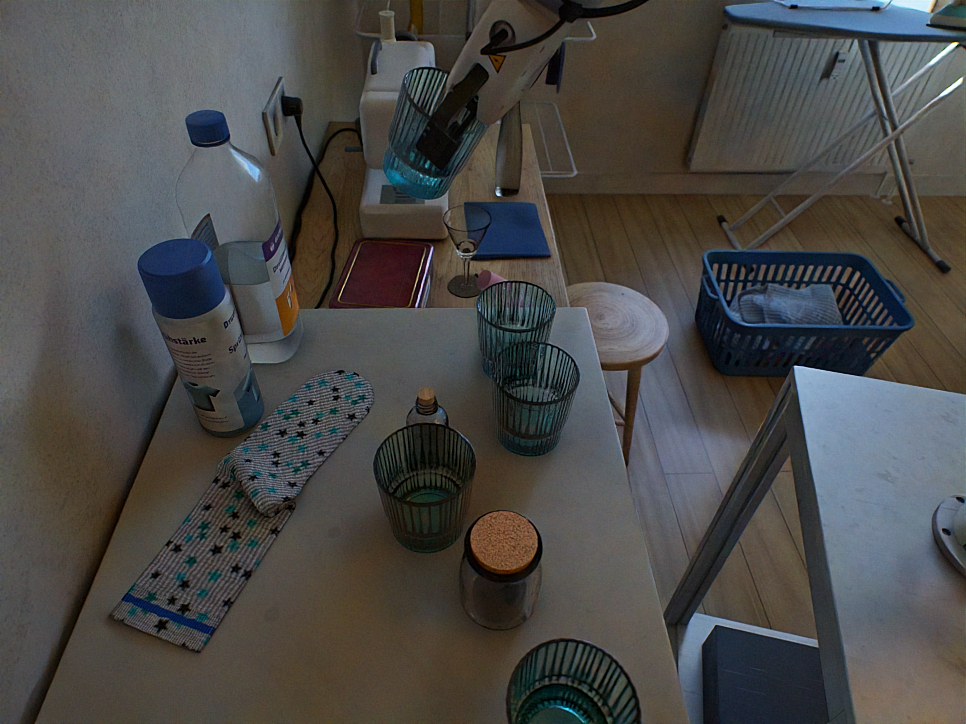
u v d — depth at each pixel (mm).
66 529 530
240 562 550
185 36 783
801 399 823
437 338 768
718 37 2467
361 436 657
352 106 2171
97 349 580
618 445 661
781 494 1766
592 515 600
